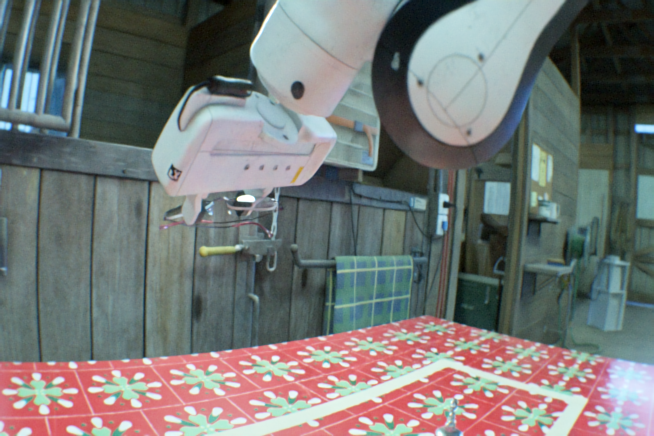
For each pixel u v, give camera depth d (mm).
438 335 1367
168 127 322
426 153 260
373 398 848
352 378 950
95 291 1045
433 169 2267
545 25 222
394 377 975
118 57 4213
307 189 1650
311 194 1666
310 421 722
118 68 4228
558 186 4106
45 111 918
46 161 923
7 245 853
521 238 3291
